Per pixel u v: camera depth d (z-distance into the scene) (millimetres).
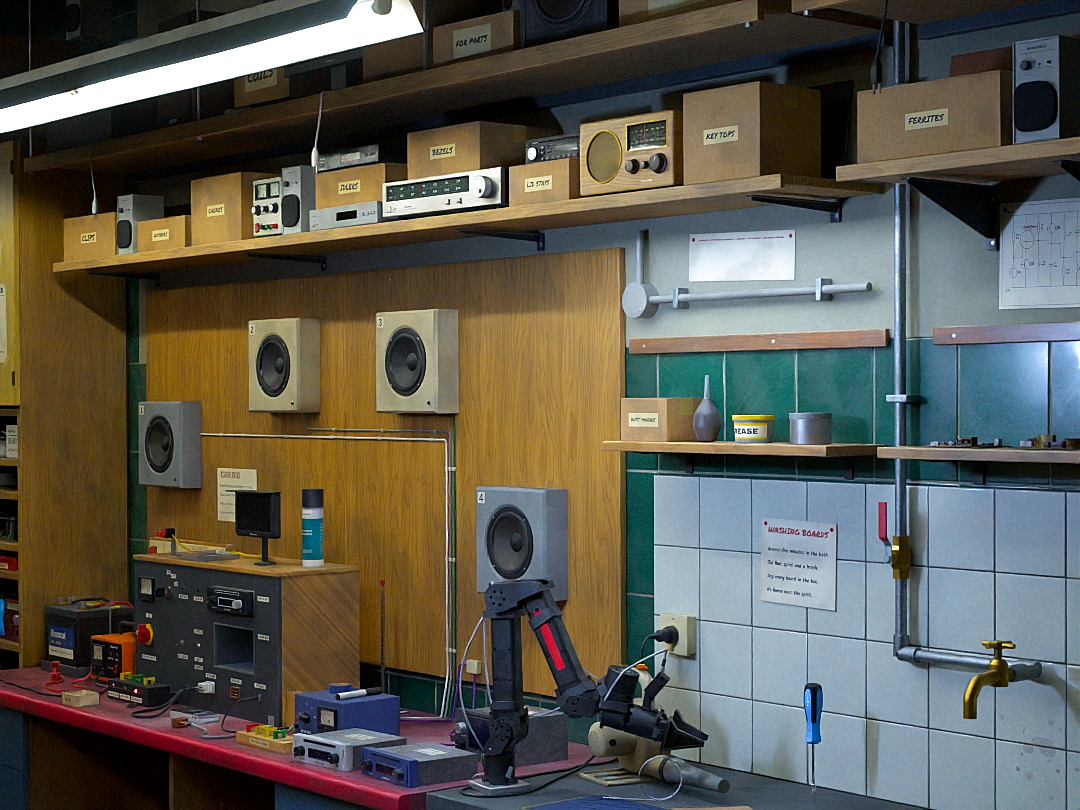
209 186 5098
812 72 3835
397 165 4542
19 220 5756
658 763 3840
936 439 3608
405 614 4860
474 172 4227
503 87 4311
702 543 4075
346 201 4639
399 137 4898
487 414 4601
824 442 3693
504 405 4552
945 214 3588
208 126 4896
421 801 3852
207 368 5592
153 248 5328
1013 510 3472
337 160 4668
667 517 4156
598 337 4297
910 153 3312
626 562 4262
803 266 3858
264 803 4766
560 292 4395
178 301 5717
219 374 5541
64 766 5249
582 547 4344
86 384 5895
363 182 4585
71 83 4370
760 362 3950
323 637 4694
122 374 5973
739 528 3993
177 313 5722
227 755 4311
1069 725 3385
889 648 3692
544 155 4109
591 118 4339
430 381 4655
